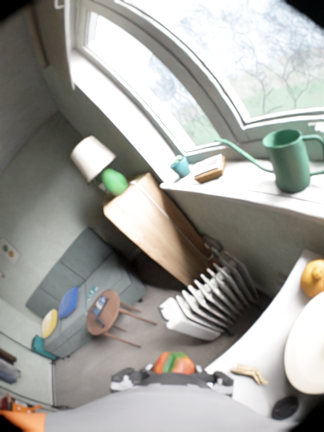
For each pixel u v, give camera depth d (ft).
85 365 3.914
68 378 3.508
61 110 4.474
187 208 2.994
